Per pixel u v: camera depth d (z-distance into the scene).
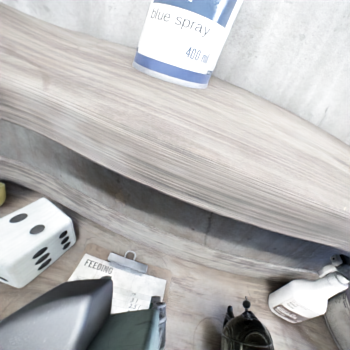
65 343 0.059
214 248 0.424
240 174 0.057
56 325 0.061
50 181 0.381
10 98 0.052
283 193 0.058
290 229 0.066
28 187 0.408
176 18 0.099
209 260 0.437
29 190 0.408
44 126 0.057
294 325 0.382
